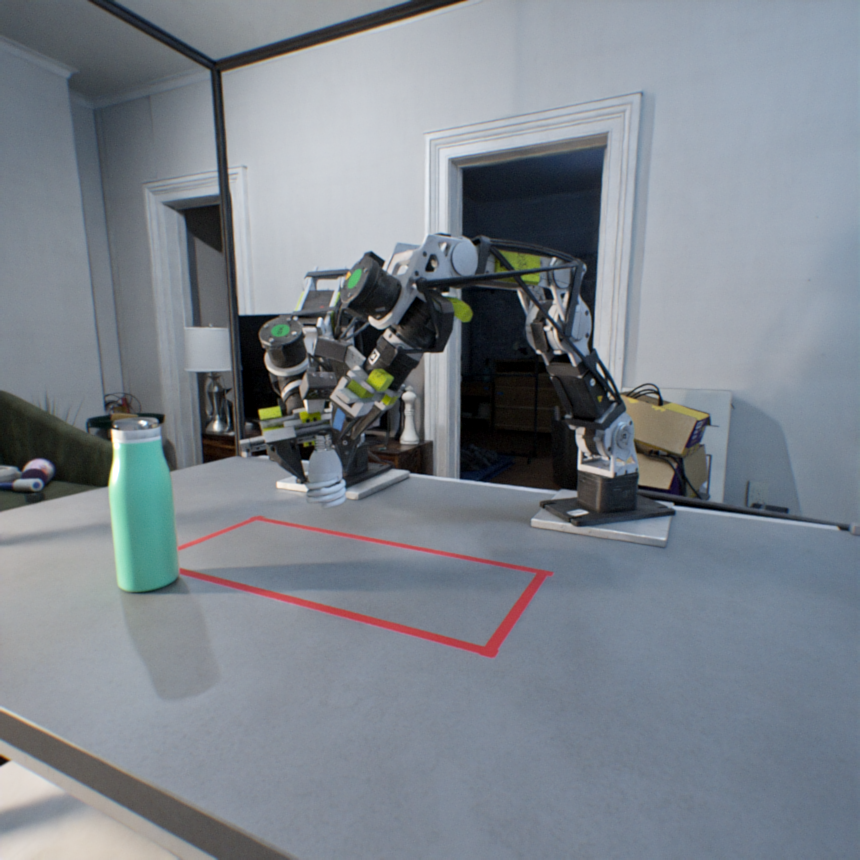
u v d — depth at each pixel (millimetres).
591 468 968
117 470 677
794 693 506
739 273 2401
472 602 674
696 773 412
